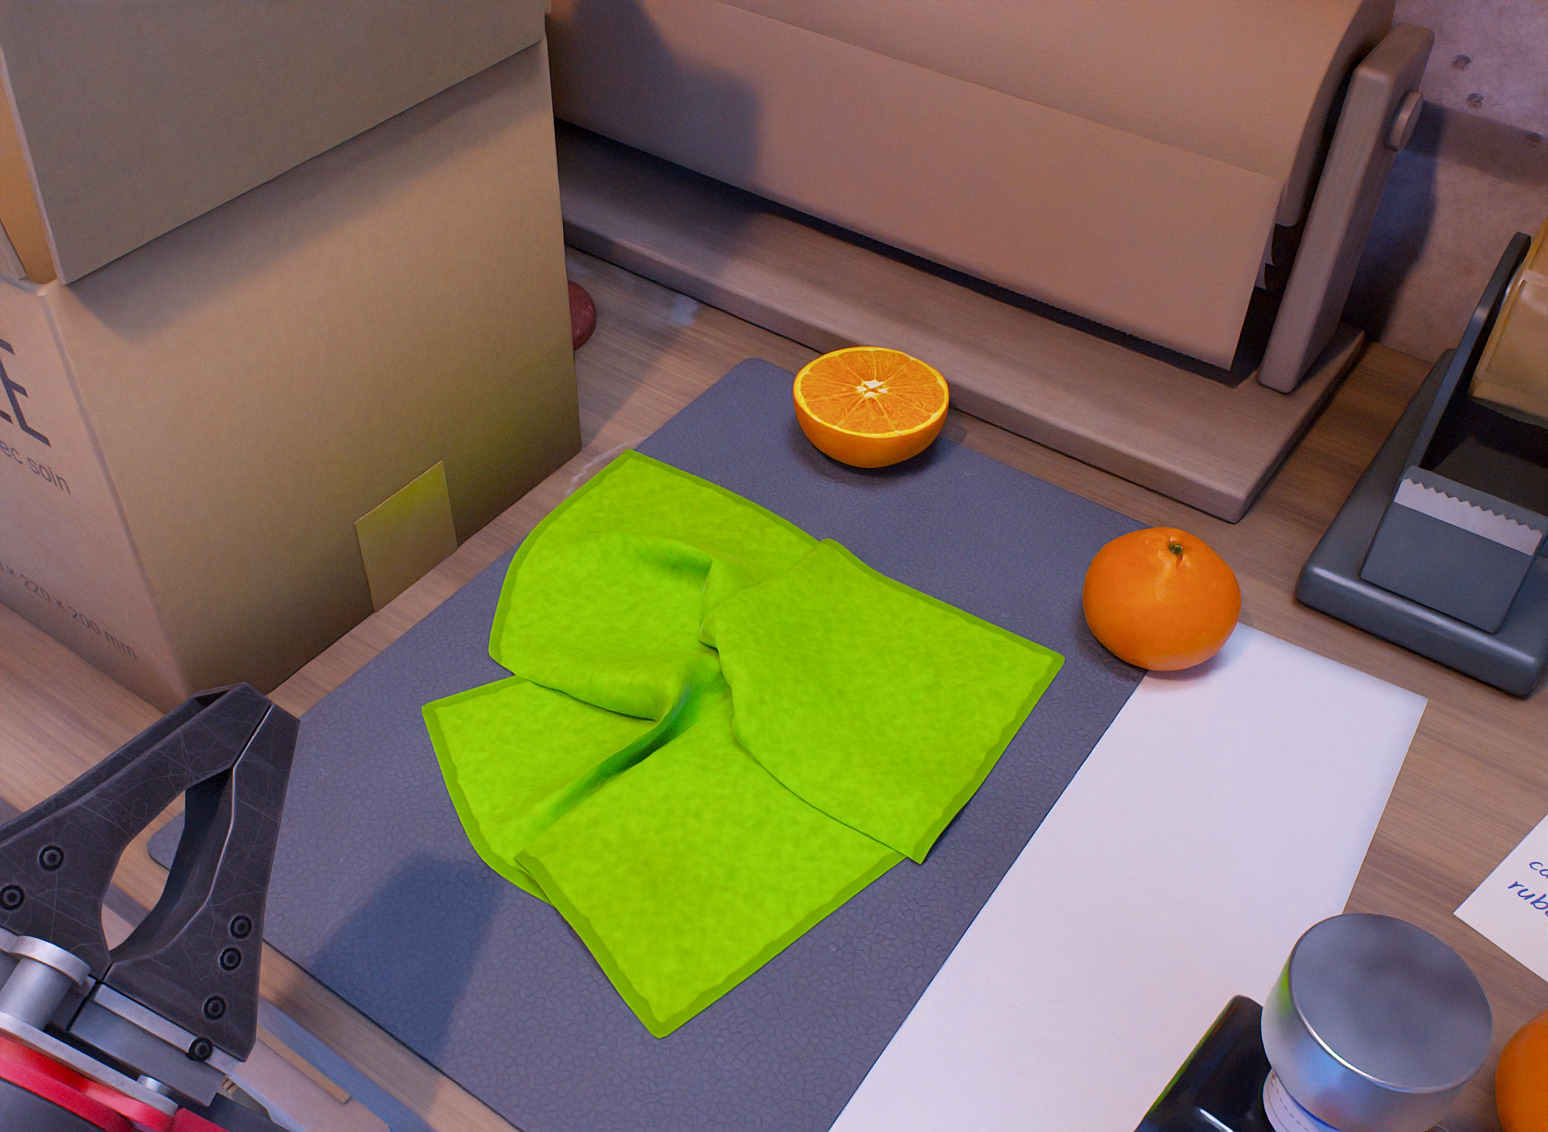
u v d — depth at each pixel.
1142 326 0.706
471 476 0.632
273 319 0.504
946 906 0.516
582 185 0.836
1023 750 0.568
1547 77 0.663
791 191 0.784
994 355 0.728
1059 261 0.711
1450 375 0.623
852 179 0.755
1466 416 0.691
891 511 0.666
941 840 0.536
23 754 0.559
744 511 0.661
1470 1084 0.477
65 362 0.444
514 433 0.645
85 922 0.342
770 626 0.590
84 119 0.405
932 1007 0.491
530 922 0.508
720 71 0.763
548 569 0.631
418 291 0.557
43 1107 0.315
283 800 0.382
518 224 0.589
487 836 0.529
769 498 0.670
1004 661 0.599
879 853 0.530
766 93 0.754
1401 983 0.299
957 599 0.626
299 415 0.533
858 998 0.490
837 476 0.683
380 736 0.565
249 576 0.546
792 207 0.790
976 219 0.725
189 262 0.465
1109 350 0.733
